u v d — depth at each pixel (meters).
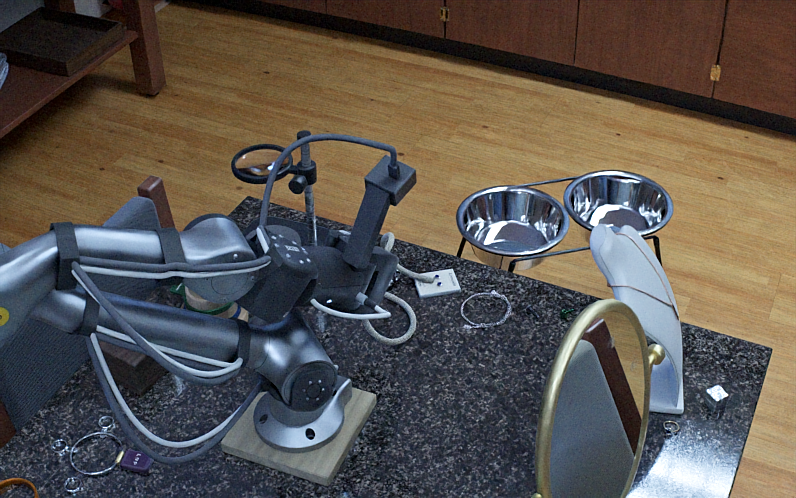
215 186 2.921
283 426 1.176
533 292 1.407
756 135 3.092
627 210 2.335
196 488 1.154
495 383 1.276
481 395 1.261
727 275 2.585
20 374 1.258
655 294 1.164
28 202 2.879
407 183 1.141
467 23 3.312
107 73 3.453
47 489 1.151
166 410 1.247
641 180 2.299
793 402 2.241
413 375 1.290
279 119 3.193
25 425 1.227
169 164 3.012
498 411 1.240
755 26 2.880
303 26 3.684
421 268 1.450
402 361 1.309
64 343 1.326
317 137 1.096
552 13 3.156
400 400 1.257
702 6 2.921
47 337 1.293
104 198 2.887
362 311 1.233
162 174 2.973
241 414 1.115
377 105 3.247
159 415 1.241
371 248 1.159
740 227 2.738
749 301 2.507
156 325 1.017
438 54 3.502
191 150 3.068
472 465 1.176
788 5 2.799
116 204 2.863
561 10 3.136
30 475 1.166
